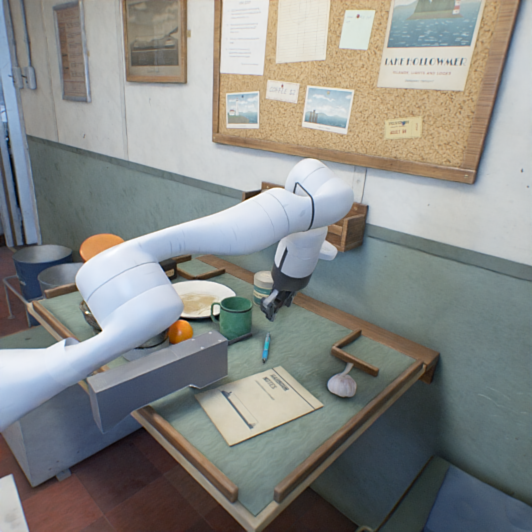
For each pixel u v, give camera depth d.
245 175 1.358
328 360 0.964
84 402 1.446
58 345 0.439
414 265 1.021
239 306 1.062
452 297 0.974
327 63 1.046
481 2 0.790
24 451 1.346
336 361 0.962
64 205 2.488
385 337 1.078
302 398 0.827
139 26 1.554
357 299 1.163
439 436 1.083
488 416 0.980
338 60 1.023
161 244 0.483
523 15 0.762
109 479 1.471
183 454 0.677
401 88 0.932
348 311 1.194
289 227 0.558
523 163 0.814
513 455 0.960
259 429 0.742
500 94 0.815
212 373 0.804
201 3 1.317
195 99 1.443
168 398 0.809
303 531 1.337
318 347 1.014
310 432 0.748
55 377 0.422
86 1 1.789
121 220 2.027
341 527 1.358
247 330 1.016
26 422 1.308
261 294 1.176
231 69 1.276
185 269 1.424
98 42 1.798
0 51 3.068
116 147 1.898
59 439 1.416
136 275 0.442
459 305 0.967
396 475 1.211
